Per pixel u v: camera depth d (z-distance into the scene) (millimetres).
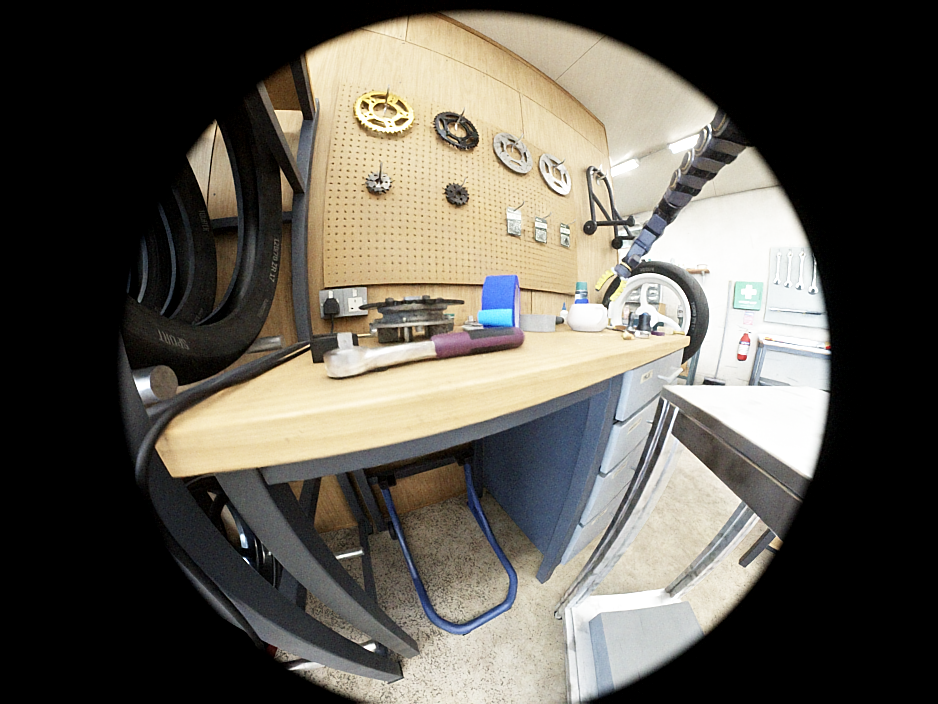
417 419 140
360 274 570
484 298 301
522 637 364
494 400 169
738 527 215
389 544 695
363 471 664
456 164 602
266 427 92
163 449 57
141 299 175
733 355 1489
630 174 1428
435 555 665
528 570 590
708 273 1592
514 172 714
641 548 573
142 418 56
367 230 543
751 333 1289
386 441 133
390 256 599
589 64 518
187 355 131
